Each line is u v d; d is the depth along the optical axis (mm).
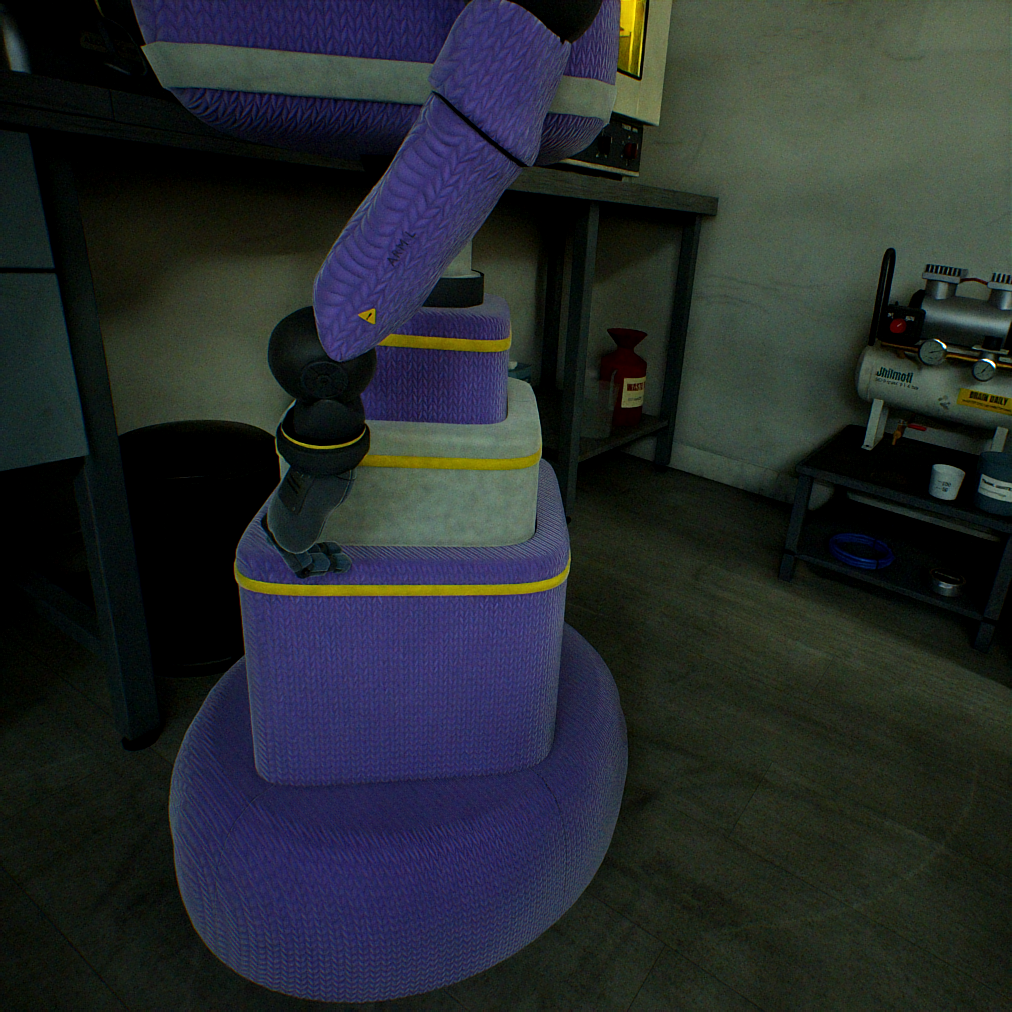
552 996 758
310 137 547
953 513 1444
